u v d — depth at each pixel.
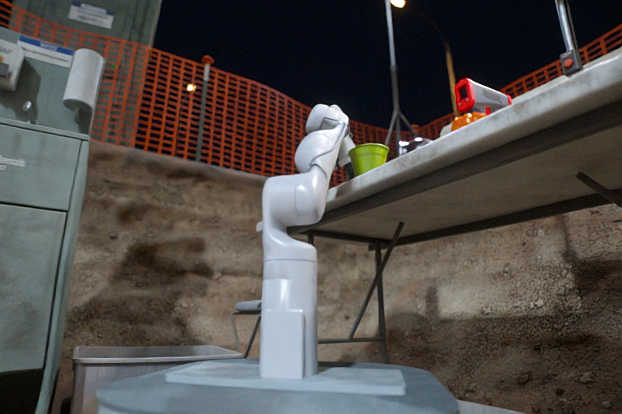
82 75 1.376
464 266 1.919
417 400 0.437
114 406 0.388
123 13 3.356
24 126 0.990
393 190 0.881
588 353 1.193
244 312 1.643
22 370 0.869
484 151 0.687
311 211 0.603
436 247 2.159
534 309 1.441
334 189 1.015
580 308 1.288
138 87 2.949
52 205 0.986
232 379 0.517
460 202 1.010
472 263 1.881
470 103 0.798
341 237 1.411
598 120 0.522
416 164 0.768
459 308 1.769
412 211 1.106
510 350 1.424
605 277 1.288
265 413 0.380
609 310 1.221
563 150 0.672
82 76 1.375
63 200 1.004
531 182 0.846
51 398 0.995
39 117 1.382
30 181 0.970
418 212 1.116
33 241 0.942
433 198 0.977
